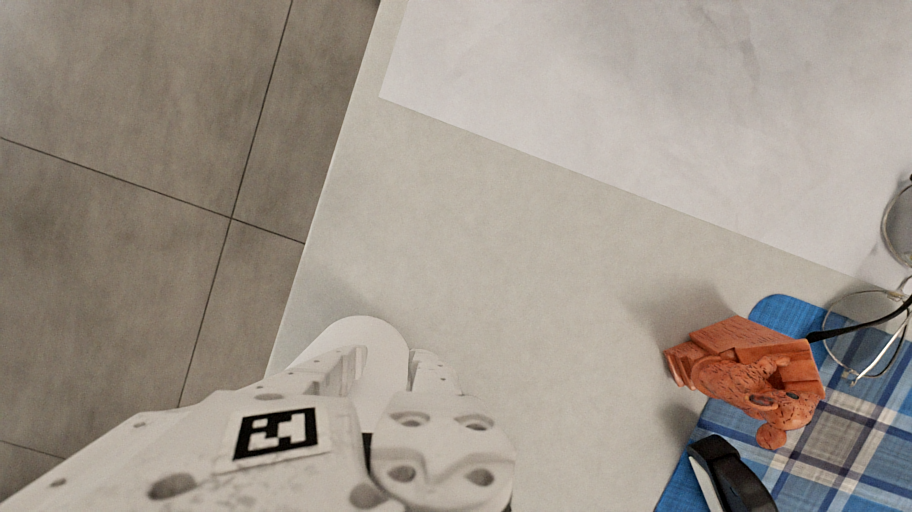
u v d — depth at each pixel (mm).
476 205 212
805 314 225
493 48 199
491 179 210
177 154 1059
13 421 1159
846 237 221
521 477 238
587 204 213
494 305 221
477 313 221
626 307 223
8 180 1055
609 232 216
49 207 1069
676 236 218
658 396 232
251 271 1113
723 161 212
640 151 210
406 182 209
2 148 1043
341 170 207
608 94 205
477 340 223
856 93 209
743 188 215
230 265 1109
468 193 211
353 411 58
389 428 52
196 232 1092
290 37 1023
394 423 54
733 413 233
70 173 1058
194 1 1003
